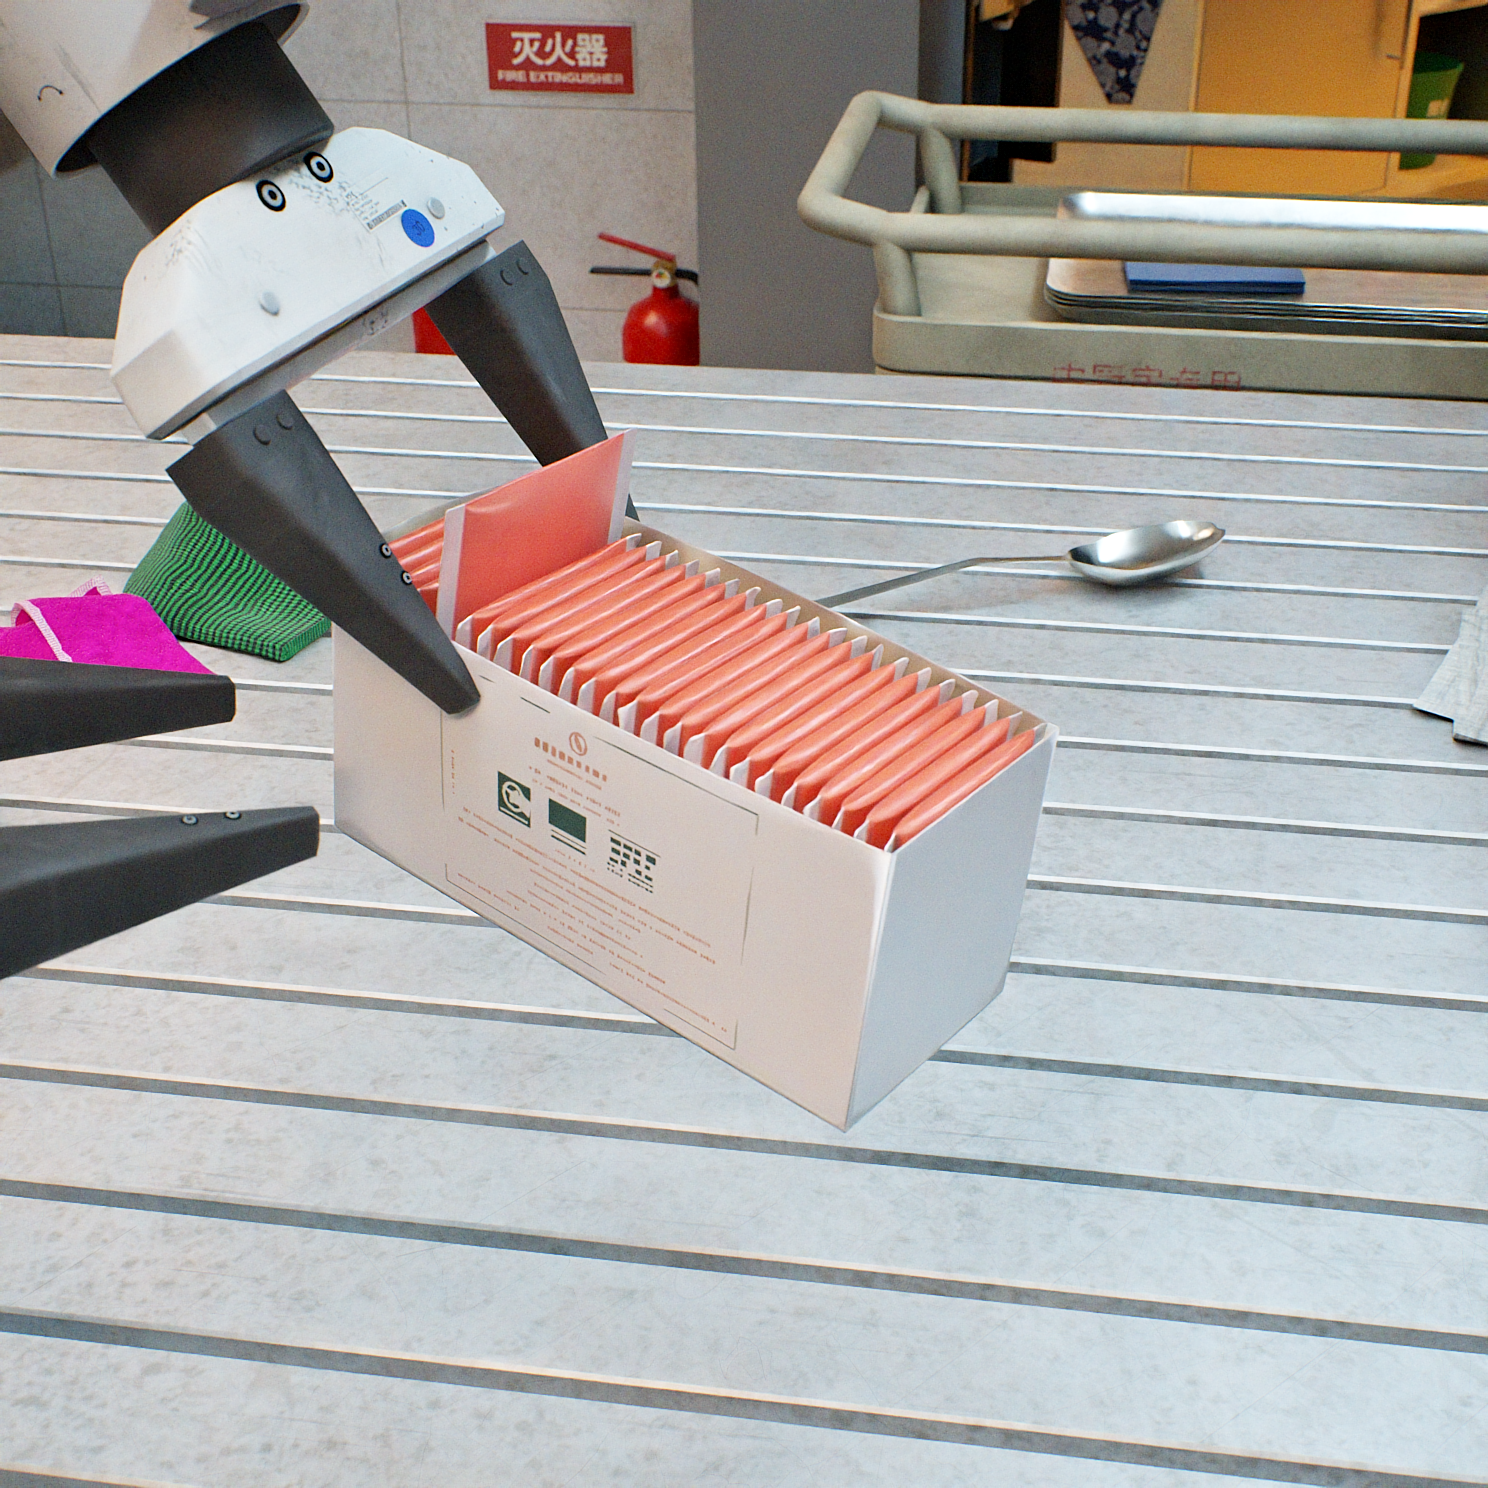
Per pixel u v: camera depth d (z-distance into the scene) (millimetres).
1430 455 1293
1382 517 1215
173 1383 660
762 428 1342
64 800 962
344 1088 783
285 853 461
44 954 426
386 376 1430
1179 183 4067
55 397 1405
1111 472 1275
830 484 1264
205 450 481
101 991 836
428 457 1316
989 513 1225
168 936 868
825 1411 652
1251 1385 655
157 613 1100
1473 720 1001
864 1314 683
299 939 865
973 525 1215
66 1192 743
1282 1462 632
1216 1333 674
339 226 522
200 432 487
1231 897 889
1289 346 1737
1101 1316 681
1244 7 3977
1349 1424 642
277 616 1099
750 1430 642
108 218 3323
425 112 3156
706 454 1306
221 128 500
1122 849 917
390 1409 650
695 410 1370
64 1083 800
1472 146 2007
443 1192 734
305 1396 655
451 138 3169
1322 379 1746
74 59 485
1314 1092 785
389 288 530
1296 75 4131
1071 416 1362
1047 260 2001
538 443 581
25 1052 803
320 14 3111
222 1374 663
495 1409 650
